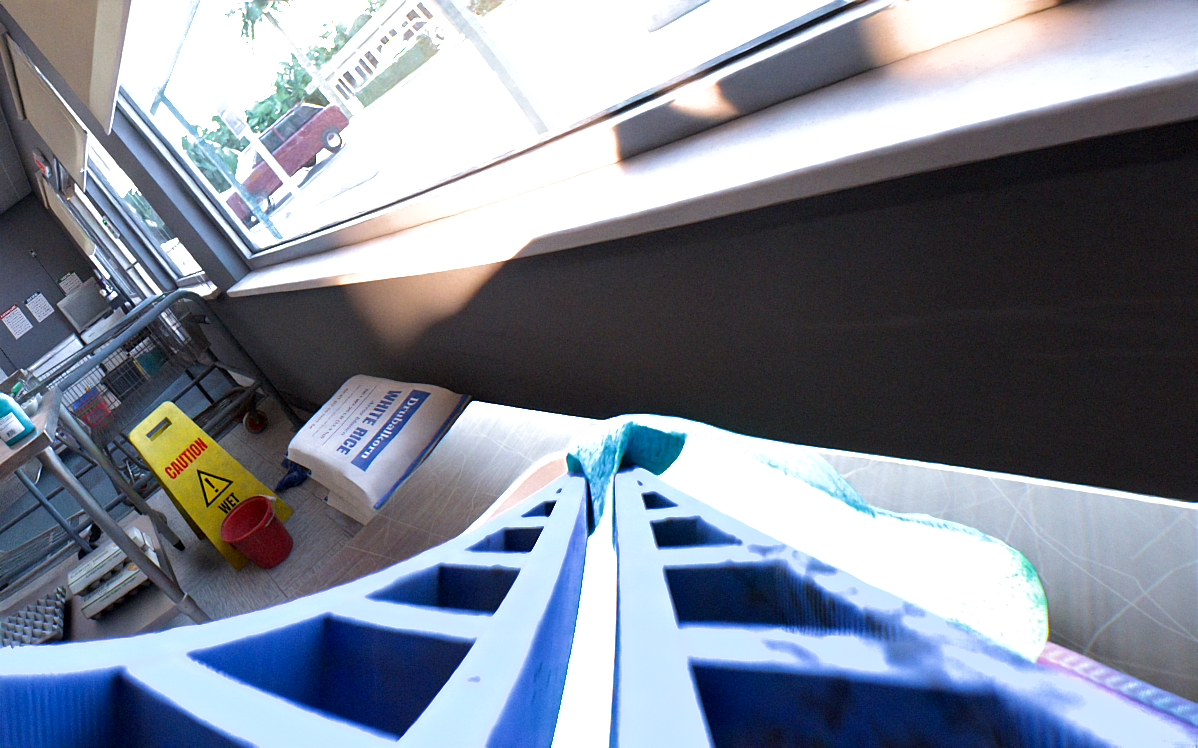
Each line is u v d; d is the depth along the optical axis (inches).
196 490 58.82
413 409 31.70
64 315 266.07
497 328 26.66
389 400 35.17
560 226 17.01
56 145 117.19
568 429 5.82
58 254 273.17
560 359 22.31
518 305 23.87
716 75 10.11
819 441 7.58
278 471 69.90
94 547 79.06
